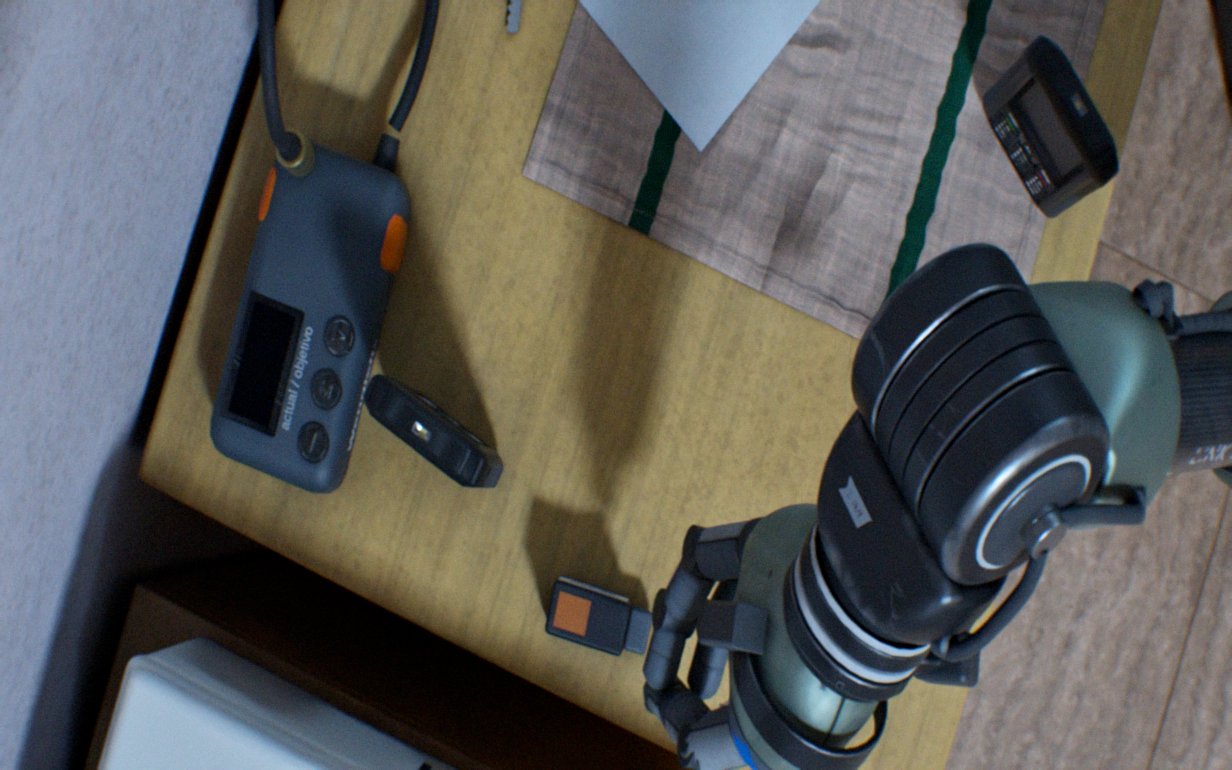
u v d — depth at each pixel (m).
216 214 0.971
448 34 0.973
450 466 0.834
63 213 0.773
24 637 0.891
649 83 0.970
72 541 0.931
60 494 0.887
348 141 0.971
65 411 0.857
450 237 0.969
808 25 0.971
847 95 0.969
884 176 0.967
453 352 0.966
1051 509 0.637
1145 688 1.713
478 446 0.844
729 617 0.726
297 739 0.878
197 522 1.212
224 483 0.964
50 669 0.954
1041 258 0.967
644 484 0.963
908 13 0.971
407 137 0.971
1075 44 0.970
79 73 0.741
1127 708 1.712
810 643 0.699
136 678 0.852
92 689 1.056
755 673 0.722
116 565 1.033
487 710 1.217
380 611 1.443
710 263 0.967
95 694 1.066
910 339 0.645
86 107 0.762
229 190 0.970
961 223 0.966
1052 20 0.971
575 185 0.968
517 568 0.962
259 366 0.921
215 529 1.275
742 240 0.967
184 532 1.182
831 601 0.689
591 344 0.966
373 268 0.925
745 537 0.773
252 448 0.922
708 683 0.850
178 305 1.007
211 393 0.966
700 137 0.969
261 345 0.921
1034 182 0.939
